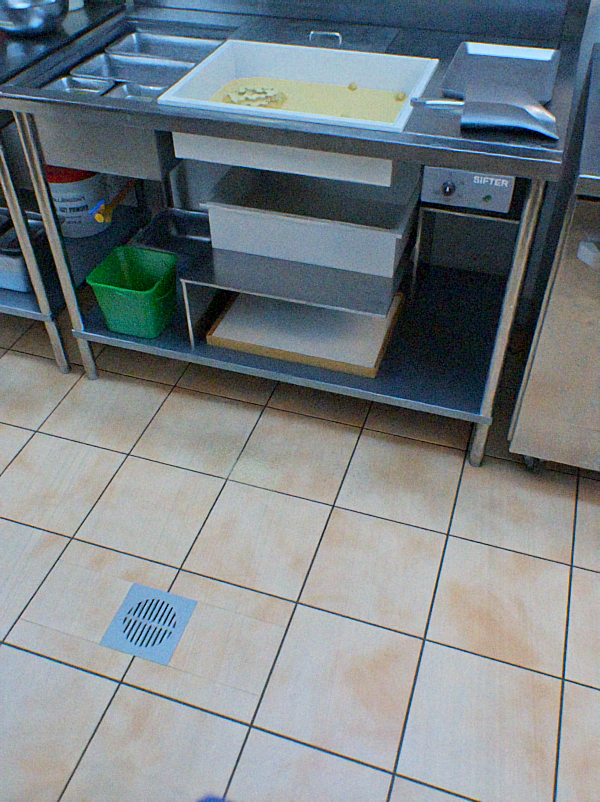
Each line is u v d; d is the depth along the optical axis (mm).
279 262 1995
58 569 1821
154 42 2104
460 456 2074
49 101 1666
